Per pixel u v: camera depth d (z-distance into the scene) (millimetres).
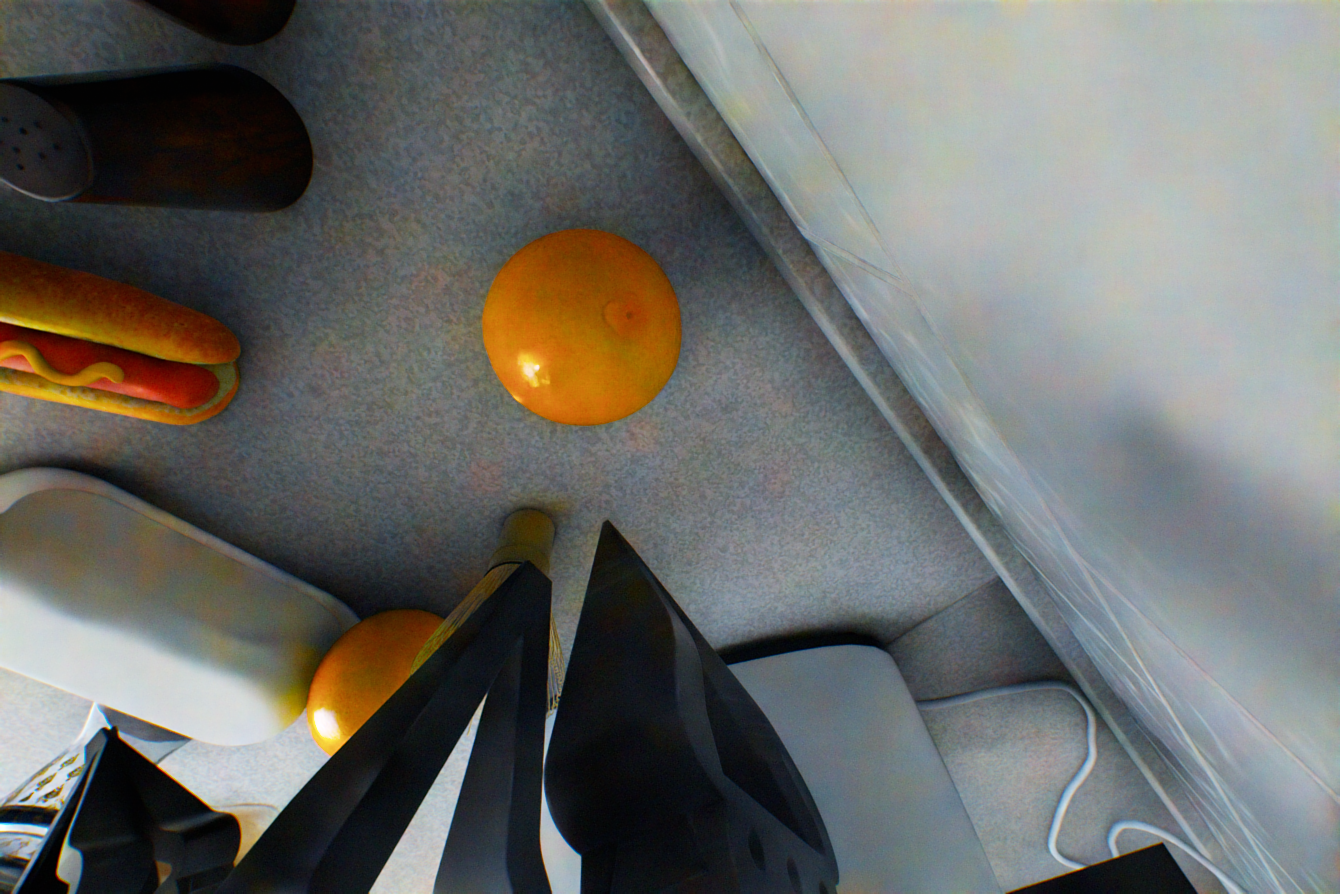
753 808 71
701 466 333
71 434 289
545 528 327
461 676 110
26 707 361
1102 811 539
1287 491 55
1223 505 69
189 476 305
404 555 340
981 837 538
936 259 101
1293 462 52
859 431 333
